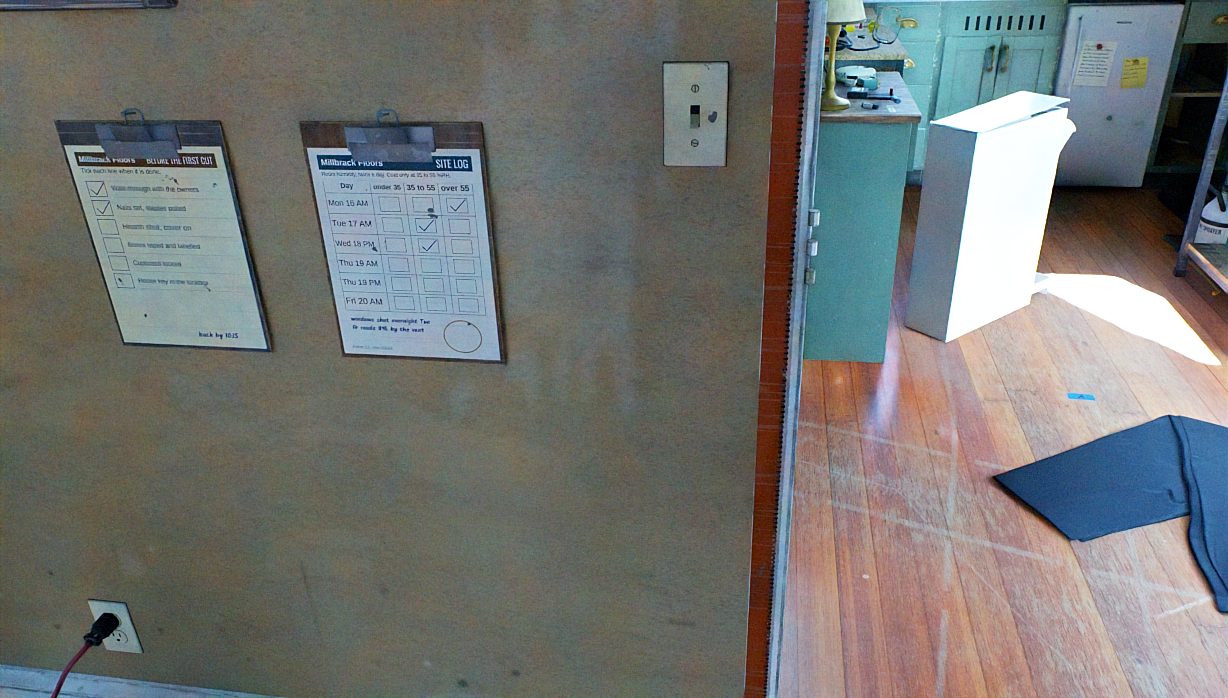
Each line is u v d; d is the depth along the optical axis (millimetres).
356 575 1455
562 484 1303
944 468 2466
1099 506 2280
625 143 1060
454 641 1486
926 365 2966
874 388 2851
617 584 1371
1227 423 2604
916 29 4174
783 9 940
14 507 1517
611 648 1434
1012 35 4136
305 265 1209
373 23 1046
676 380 1193
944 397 2787
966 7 4115
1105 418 2651
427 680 1540
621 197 1091
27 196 1233
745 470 1239
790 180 1020
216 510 1442
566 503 1317
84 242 1252
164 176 1177
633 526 1316
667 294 1139
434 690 1549
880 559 2157
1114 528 2206
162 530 1483
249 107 1119
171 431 1382
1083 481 2373
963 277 3005
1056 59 4150
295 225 1184
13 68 1149
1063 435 2583
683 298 1138
